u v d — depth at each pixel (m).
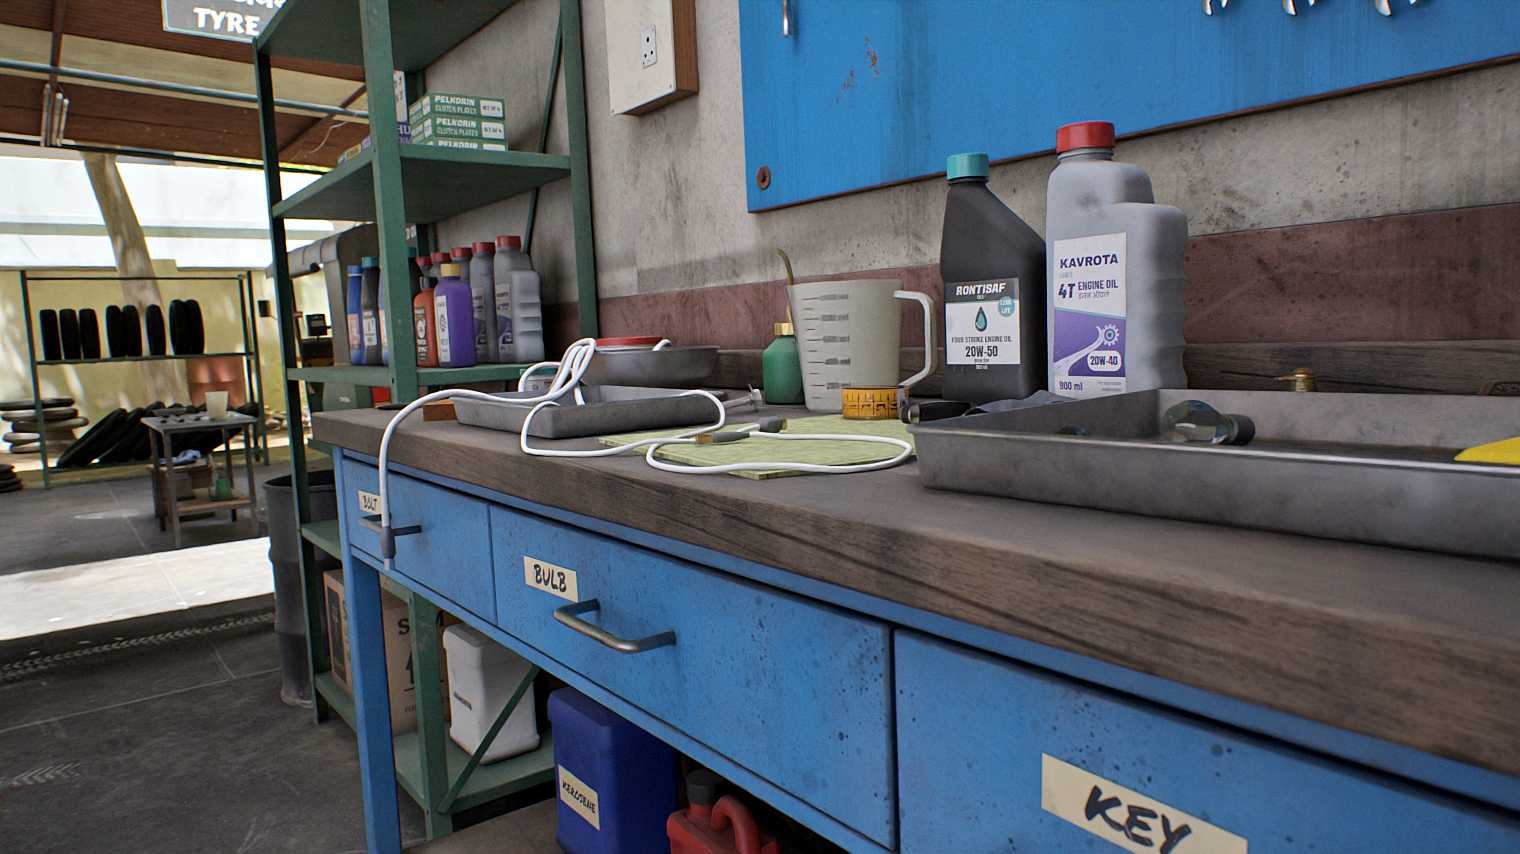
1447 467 0.336
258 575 3.982
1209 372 0.870
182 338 7.298
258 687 2.662
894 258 1.208
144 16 4.687
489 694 1.833
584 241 1.803
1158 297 0.765
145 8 4.568
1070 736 0.399
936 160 1.116
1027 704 0.416
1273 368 0.826
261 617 3.353
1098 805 0.391
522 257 1.870
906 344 1.206
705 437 0.732
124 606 3.580
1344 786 0.315
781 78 1.321
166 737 2.343
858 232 1.255
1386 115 0.766
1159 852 0.371
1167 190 0.916
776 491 0.538
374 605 1.353
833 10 1.228
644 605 0.678
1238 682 0.318
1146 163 0.930
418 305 1.871
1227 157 0.868
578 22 1.772
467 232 2.331
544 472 0.739
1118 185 0.778
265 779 2.091
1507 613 0.278
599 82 1.755
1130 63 0.914
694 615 0.626
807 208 1.331
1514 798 0.280
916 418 0.802
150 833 1.877
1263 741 0.337
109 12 4.611
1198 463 0.407
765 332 1.432
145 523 5.317
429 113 1.754
